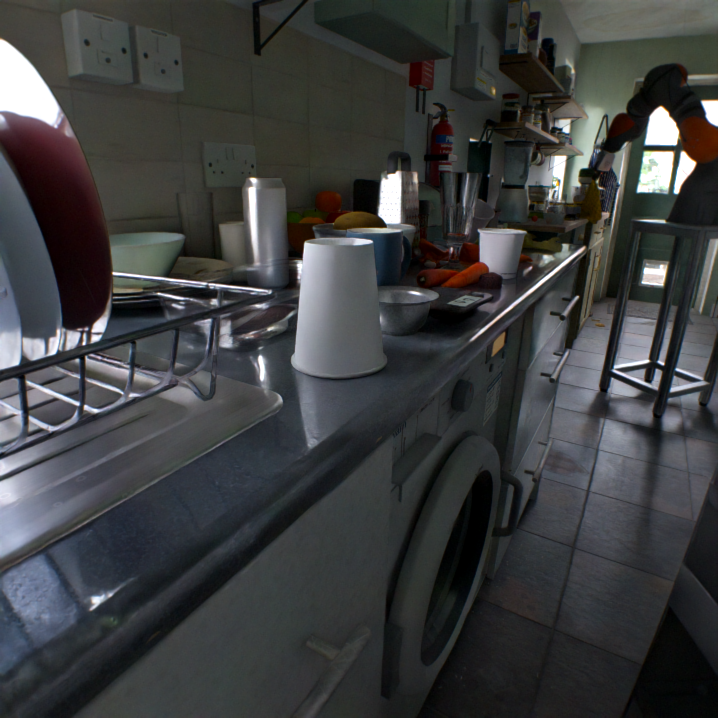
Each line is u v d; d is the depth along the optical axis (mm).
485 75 1858
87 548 209
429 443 587
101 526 224
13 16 588
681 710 638
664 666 642
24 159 288
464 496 690
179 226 891
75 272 318
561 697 1004
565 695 1008
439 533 642
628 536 1494
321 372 403
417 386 400
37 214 297
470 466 717
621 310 2407
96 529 221
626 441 2070
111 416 340
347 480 359
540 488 1749
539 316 970
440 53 1352
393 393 375
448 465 708
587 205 2819
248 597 277
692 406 2403
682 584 567
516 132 2391
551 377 1109
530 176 3262
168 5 774
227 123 938
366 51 1309
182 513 234
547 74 2347
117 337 228
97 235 297
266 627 300
